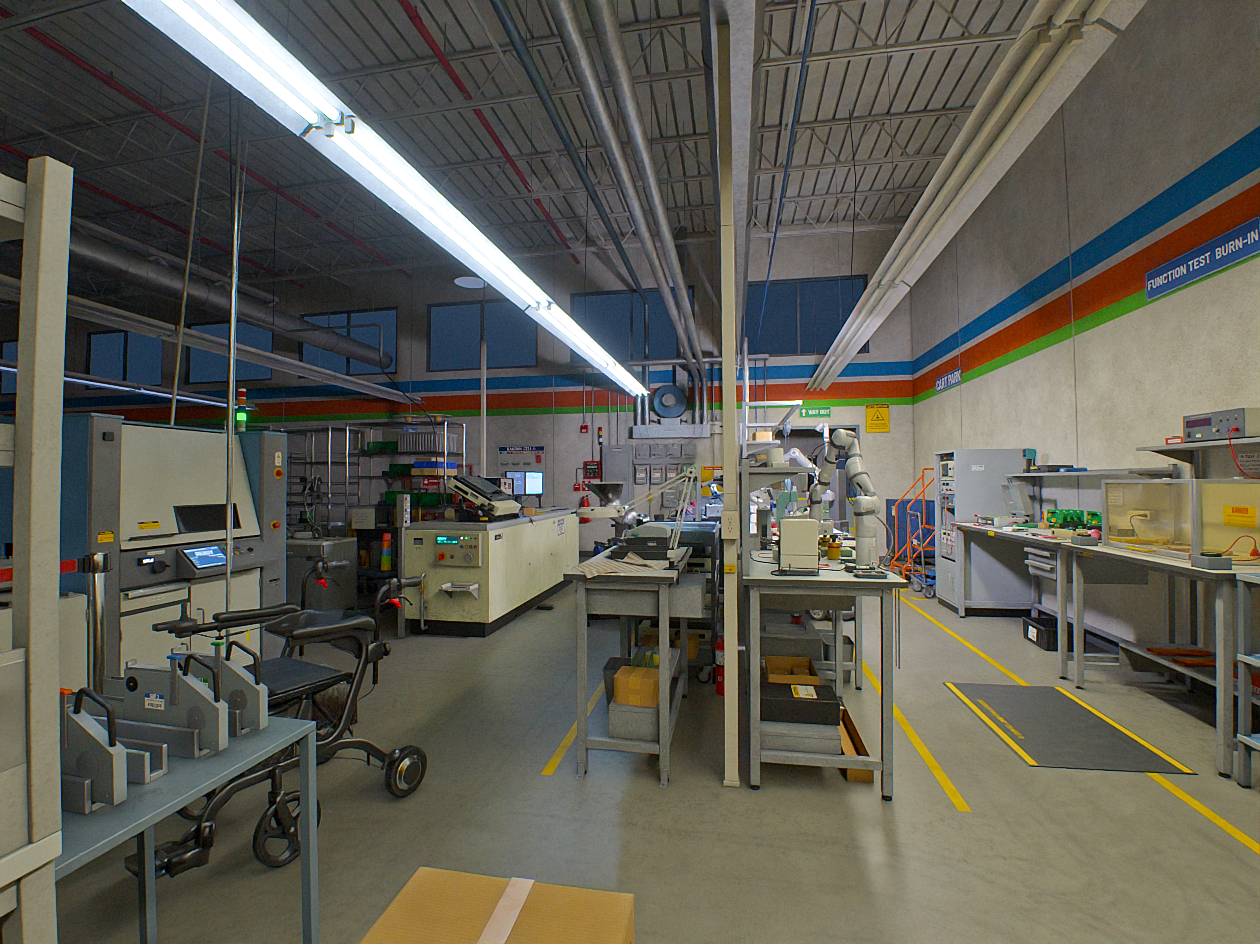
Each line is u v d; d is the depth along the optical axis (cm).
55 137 584.0
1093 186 430.2
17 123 631.8
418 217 306.7
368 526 609.0
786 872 184.1
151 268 598.8
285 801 186.1
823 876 181.8
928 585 630.7
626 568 261.4
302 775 124.2
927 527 720.8
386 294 1069.6
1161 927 154.6
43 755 60.9
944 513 554.1
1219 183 313.4
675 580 257.8
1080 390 454.4
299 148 704.4
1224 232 311.5
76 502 253.1
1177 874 175.9
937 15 500.9
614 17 205.7
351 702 214.1
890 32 522.4
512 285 412.2
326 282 1095.5
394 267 963.6
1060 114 470.7
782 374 928.0
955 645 438.5
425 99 617.4
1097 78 419.4
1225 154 308.3
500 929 100.0
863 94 610.7
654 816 216.9
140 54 536.3
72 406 1212.2
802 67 282.4
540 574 590.3
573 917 103.1
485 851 195.7
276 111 212.2
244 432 353.5
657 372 967.2
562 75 582.9
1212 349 322.8
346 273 988.0
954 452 540.4
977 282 647.0
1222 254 312.2
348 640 216.6
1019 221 547.1
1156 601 370.2
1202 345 330.1
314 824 125.1
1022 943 151.8
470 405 1030.7
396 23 510.5
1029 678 362.0
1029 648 426.9
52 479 62.6
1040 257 510.7
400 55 550.7
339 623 209.0
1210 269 321.1
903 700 329.8
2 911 57.4
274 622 233.6
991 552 530.0
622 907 105.7
